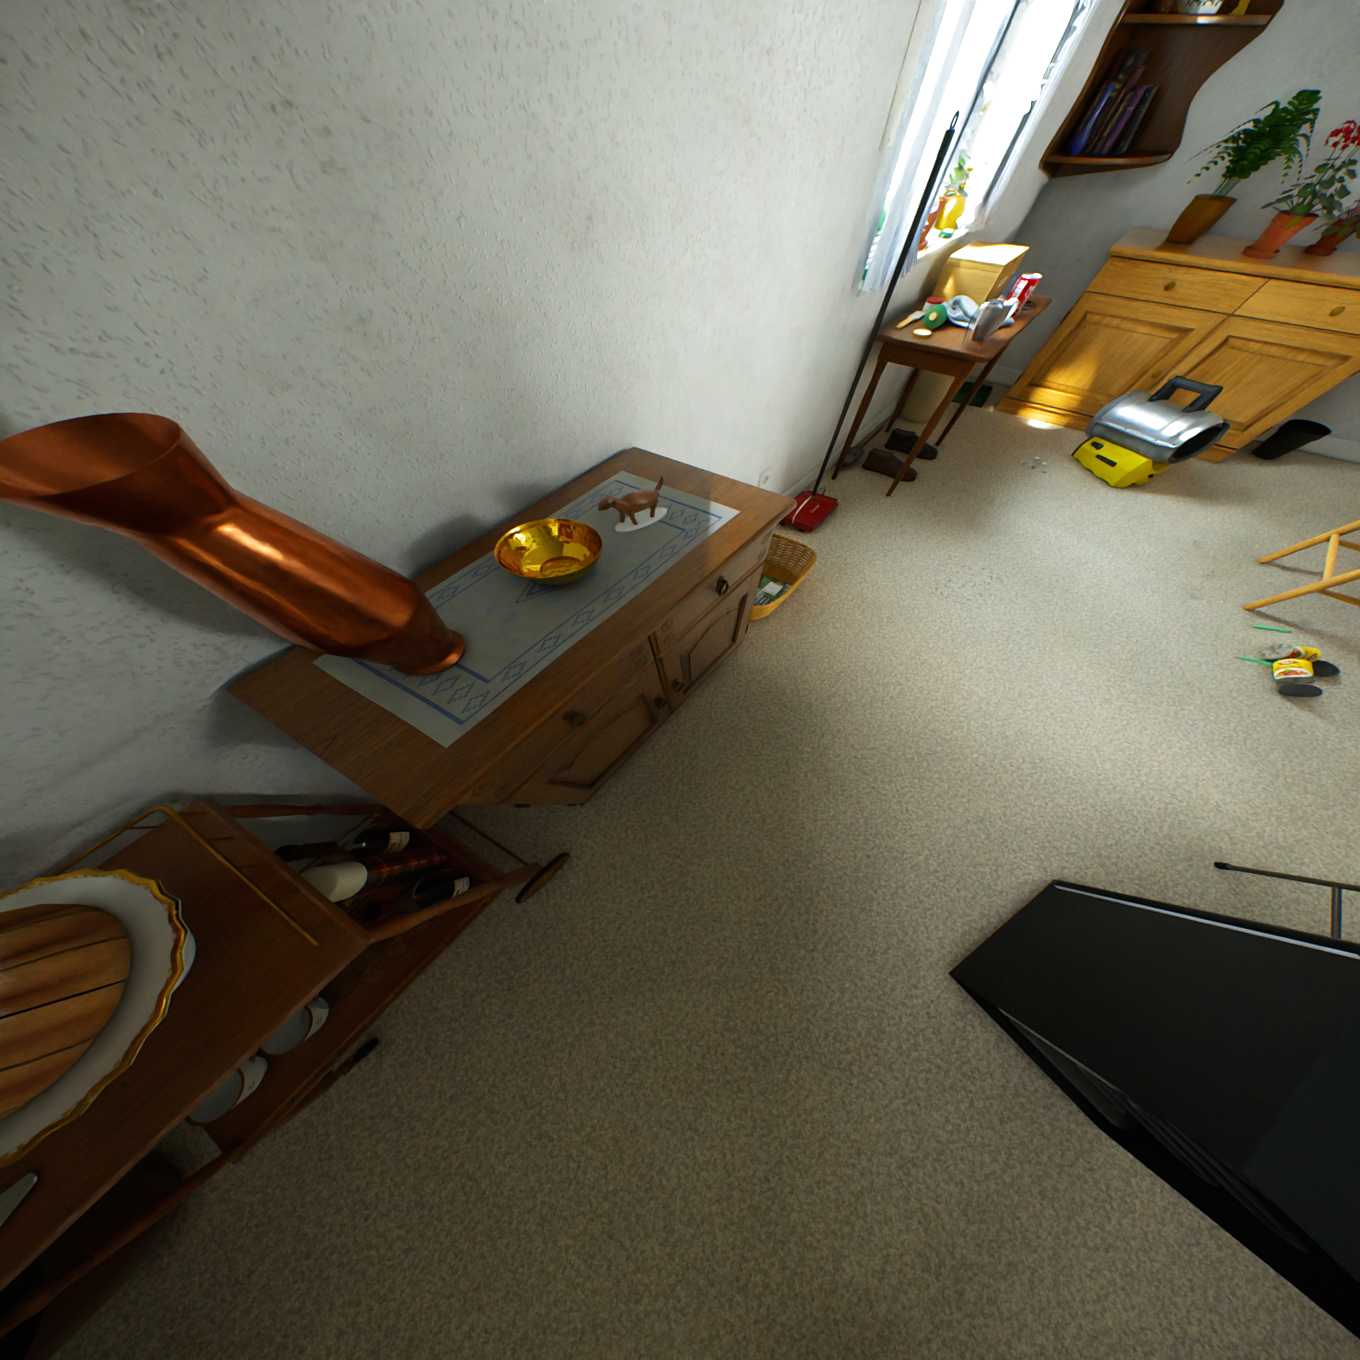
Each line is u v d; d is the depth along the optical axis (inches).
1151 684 53.34
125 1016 13.90
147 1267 28.28
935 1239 29.08
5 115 9.38
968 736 49.38
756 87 22.04
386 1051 34.20
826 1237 29.11
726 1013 35.60
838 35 23.73
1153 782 46.51
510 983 36.63
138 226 11.41
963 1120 32.22
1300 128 52.03
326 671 20.91
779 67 22.30
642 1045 34.47
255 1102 25.51
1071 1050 24.75
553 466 27.94
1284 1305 27.66
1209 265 60.57
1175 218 67.16
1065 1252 28.80
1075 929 33.22
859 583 62.57
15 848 18.46
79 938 13.96
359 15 11.92
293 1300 27.58
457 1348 26.62
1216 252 61.47
